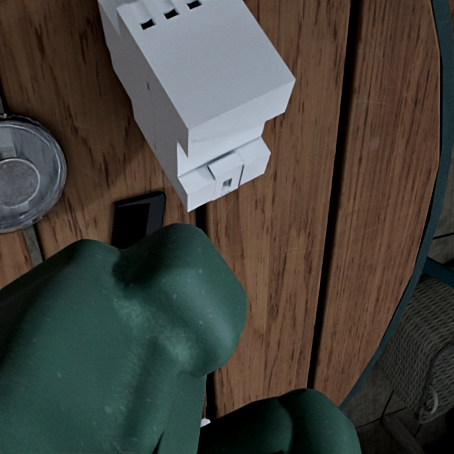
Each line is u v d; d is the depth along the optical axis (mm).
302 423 86
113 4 205
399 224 406
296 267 383
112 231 301
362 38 298
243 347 409
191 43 185
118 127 267
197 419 65
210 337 68
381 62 313
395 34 306
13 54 226
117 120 265
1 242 275
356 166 353
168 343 66
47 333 52
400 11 298
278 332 417
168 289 66
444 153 387
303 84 299
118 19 191
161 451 54
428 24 312
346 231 385
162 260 68
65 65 239
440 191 409
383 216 393
